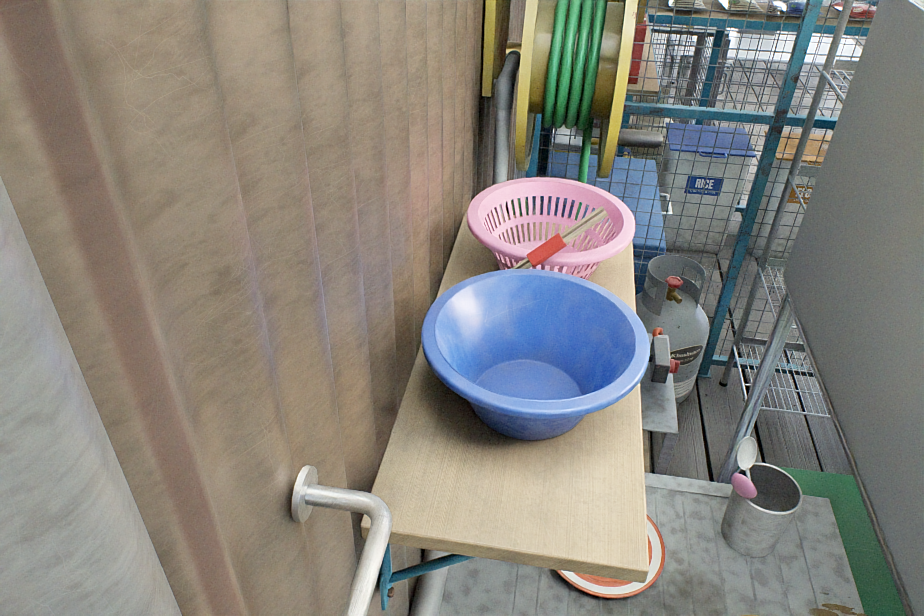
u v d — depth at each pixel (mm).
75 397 204
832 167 1471
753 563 1102
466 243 894
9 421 181
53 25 179
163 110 245
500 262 793
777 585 1073
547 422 586
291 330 397
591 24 963
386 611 743
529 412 540
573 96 988
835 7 2912
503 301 691
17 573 201
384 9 507
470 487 585
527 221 870
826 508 1185
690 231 3385
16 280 174
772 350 1795
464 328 669
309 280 392
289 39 323
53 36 178
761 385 1876
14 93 172
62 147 187
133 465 248
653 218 2656
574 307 682
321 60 385
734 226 3661
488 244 747
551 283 687
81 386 213
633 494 583
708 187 3230
